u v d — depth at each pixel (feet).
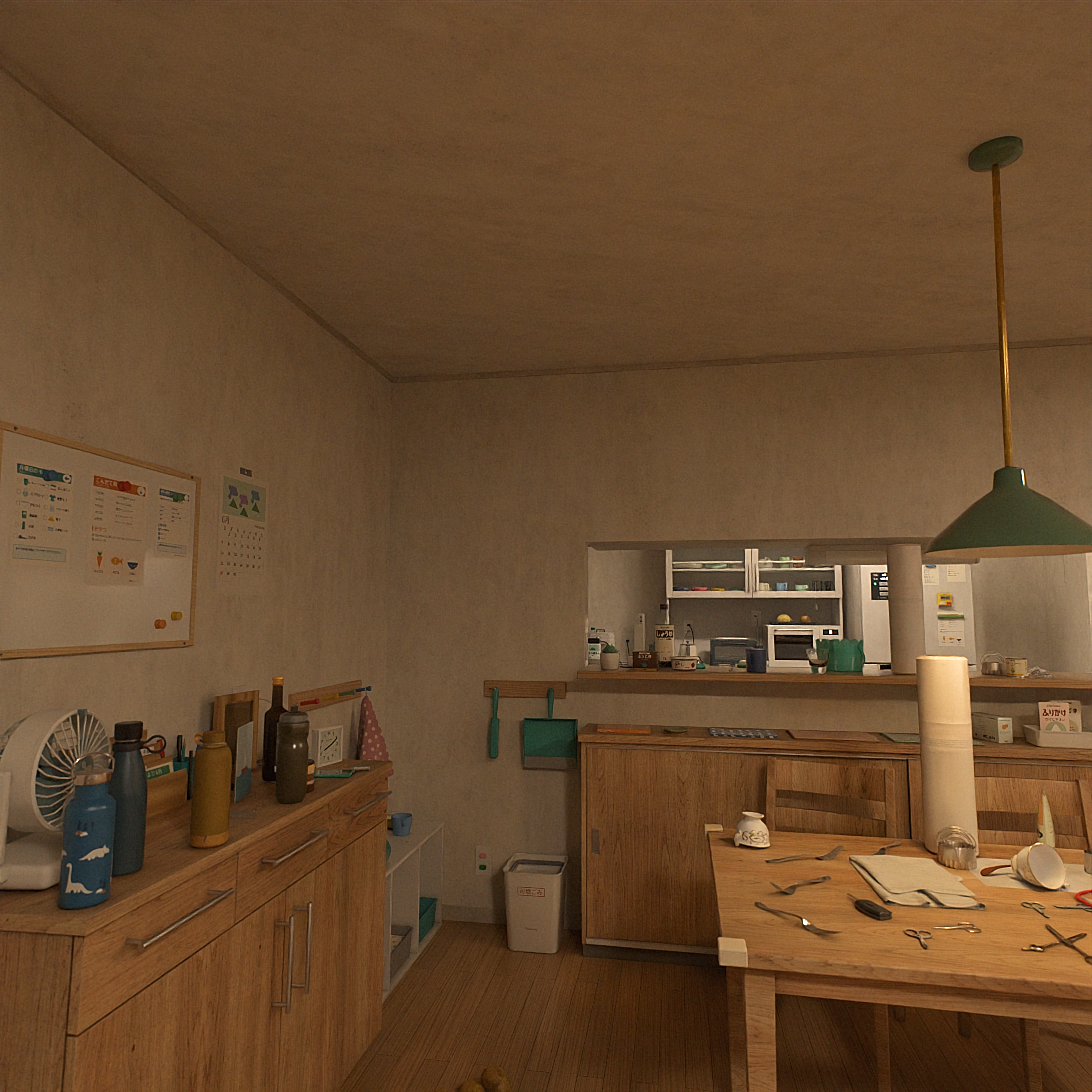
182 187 6.393
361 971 6.960
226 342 7.276
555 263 7.712
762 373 10.524
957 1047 7.600
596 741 9.526
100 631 5.622
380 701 10.850
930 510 9.985
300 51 4.851
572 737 10.401
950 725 6.299
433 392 11.349
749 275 7.985
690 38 4.729
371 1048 7.507
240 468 7.461
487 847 10.579
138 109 5.424
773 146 5.803
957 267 7.827
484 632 10.884
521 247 7.380
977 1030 7.912
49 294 5.261
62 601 5.286
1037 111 5.437
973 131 5.648
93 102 5.360
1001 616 17.382
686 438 10.626
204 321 6.947
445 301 8.656
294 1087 5.770
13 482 4.917
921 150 5.867
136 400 6.066
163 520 6.309
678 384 10.714
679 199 6.530
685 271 7.890
